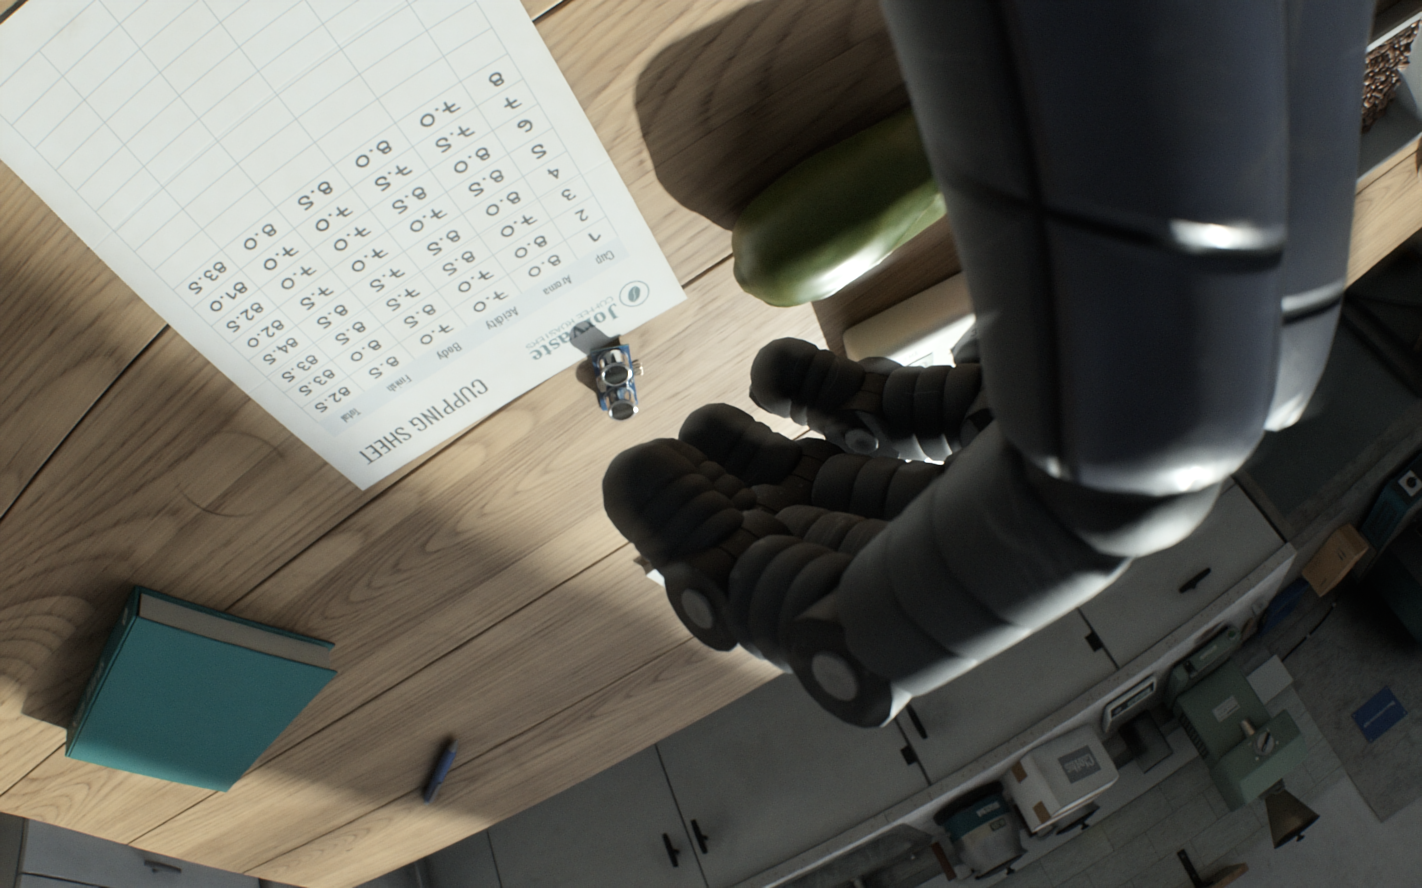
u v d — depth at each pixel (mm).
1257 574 1531
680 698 756
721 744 1966
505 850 2066
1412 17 383
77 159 248
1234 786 1535
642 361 440
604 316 408
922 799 1658
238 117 270
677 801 1936
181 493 388
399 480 442
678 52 320
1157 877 1769
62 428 329
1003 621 59
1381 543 1598
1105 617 1689
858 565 72
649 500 94
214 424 367
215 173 281
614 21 301
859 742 1814
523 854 2037
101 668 434
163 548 408
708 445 131
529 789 803
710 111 346
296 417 382
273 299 333
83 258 279
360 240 330
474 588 531
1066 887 1881
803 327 463
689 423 134
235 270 315
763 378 139
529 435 451
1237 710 1663
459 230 345
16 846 1084
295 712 524
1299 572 1684
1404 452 1445
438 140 311
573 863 1963
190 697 472
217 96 260
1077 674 1658
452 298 369
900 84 365
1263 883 1611
